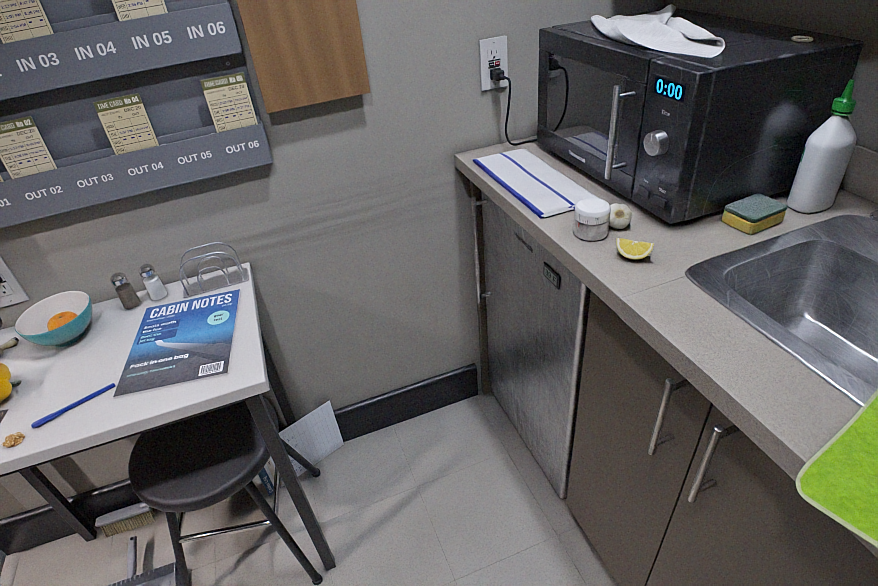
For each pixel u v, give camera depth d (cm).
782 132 88.7
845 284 84.6
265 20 97.7
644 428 89.3
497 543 139.5
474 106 126.1
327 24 102.0
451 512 148.1
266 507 121.5
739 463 68.7
